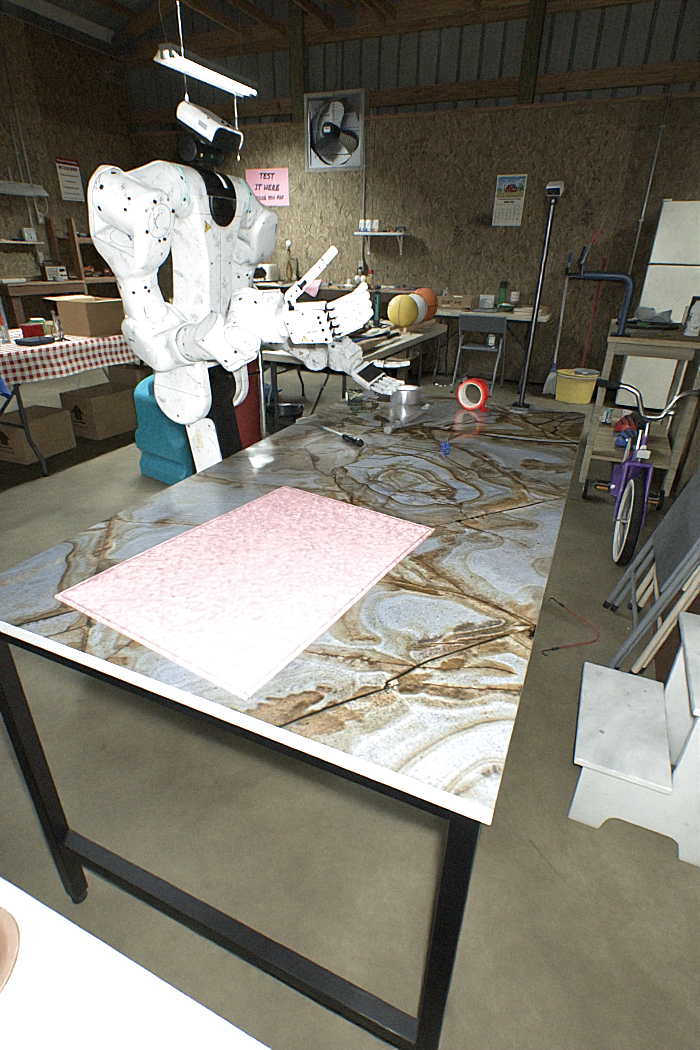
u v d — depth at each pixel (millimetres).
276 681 673
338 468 1334
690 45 4468
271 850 1264
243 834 1297
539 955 1085
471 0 4676
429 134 5355
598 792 1281
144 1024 400
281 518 1071
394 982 1040
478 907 1163
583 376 4996
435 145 5371
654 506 3051
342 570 901
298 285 960
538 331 5659
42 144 5733
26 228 5665
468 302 5393
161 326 1257
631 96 4638
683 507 1778
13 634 771
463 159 5322
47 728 1569
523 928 1128
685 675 1382
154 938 1099
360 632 763
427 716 627
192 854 1252
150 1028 398
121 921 1125
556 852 1273
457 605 826
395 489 1223
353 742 592
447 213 5568
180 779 1428
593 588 2287
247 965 1060
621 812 1277
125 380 4242
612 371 5526
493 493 1214
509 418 1770
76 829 1300
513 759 1505
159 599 817
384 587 866
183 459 3054
